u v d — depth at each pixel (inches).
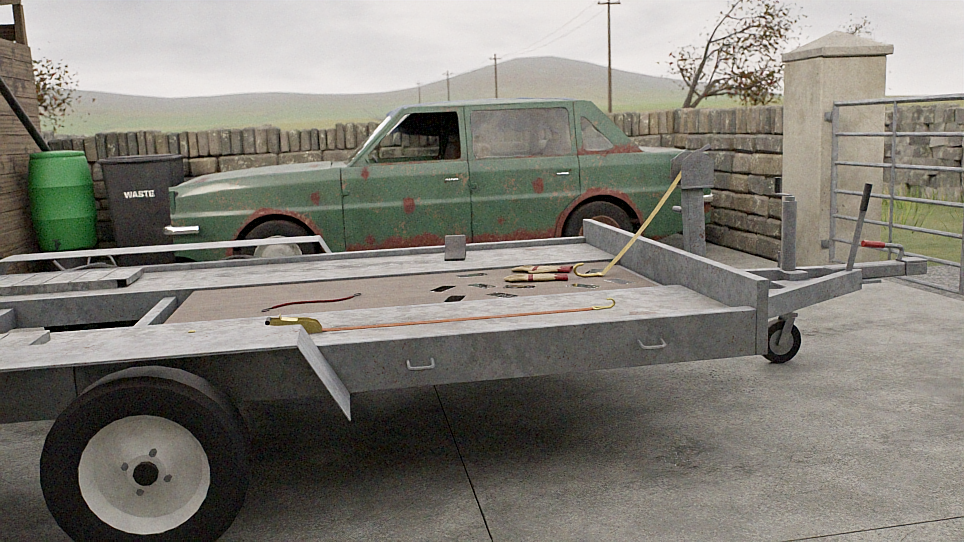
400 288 133.53
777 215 248.35
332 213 238.37
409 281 139.43
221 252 236.91
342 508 99.05
